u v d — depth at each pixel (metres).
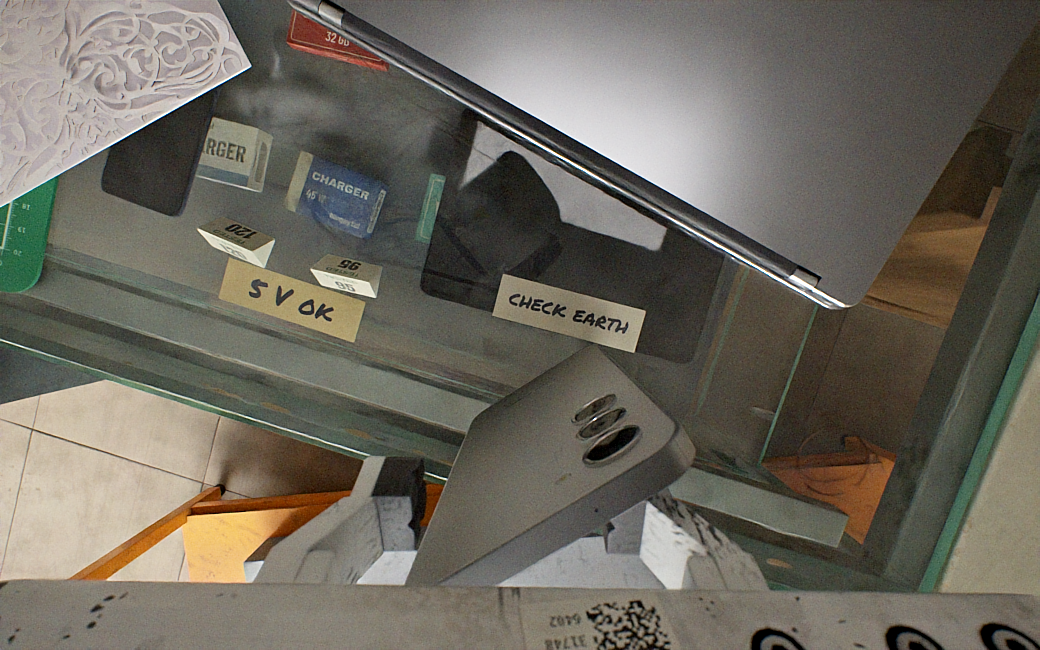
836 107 0.243
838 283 0.250
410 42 0.248
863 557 0.305
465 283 0.443
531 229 0.437
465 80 0.248
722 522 0.298
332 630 0.081
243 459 1.285
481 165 0.433
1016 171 0.283
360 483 0.125
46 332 0.295
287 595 0.087
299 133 0.632
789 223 0.248
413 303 0.645
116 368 0.295
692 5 0.241
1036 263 0.271
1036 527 0.275
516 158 0.432
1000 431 0.275
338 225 0.605
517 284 0.274
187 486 1.297
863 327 1.200
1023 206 0.272
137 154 0.444
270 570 0.101
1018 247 0.271
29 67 0.267
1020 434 0.271
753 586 0.097
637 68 0.245
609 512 0.111
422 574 0.124
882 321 1.197
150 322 0.293
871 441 1.222
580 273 0.438
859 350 1.205
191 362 0.293
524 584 1.021
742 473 0.470
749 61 0.243
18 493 1.318
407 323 0.648
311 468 1.281
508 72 0.247
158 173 0.444
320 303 0.278
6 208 0.278
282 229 0.643
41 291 0.293
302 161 0.600
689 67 0.244
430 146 0.628
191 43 0.266
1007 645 0.078
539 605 0.085
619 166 0.249
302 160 0.600
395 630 0.081
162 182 0.445
